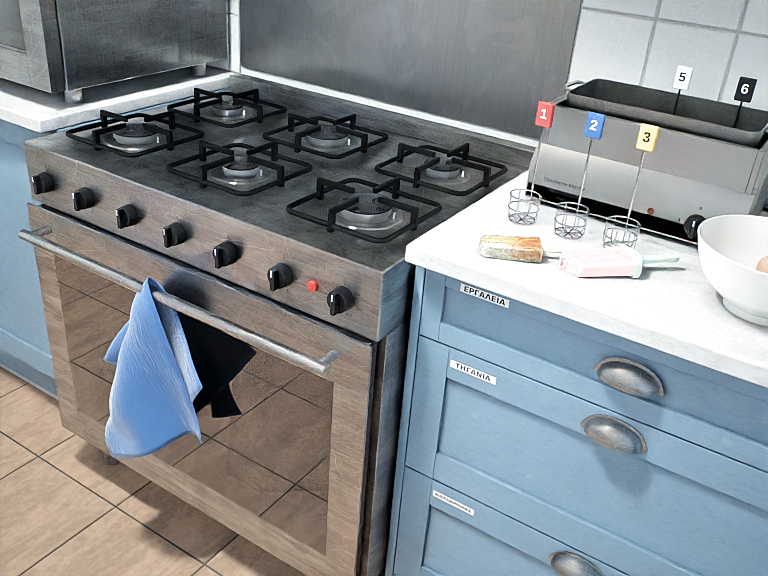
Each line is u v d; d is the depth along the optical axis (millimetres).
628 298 1112
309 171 1539
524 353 1223
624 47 1520
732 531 1141
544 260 1203
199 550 1809
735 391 1060
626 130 1294
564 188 1366
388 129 1837
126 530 1846
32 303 2024
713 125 1240
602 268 1152
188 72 2070
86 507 1901
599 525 1271
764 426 1055
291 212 1345
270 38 1995
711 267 1053
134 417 1533
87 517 1873
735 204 1228
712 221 1139
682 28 1450
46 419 2179
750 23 1386
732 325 1064
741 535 1135
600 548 1278
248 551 1817
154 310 1431
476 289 1223
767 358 994
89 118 1735
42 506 1894
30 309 2041
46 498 1918
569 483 1274
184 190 1433
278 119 1863
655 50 1490
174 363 1474
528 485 1323
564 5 1557
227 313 1421
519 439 1298
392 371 1345
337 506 1451
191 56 1954
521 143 1725
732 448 1084
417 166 1638
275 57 2009
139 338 1468
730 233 1161
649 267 1208
